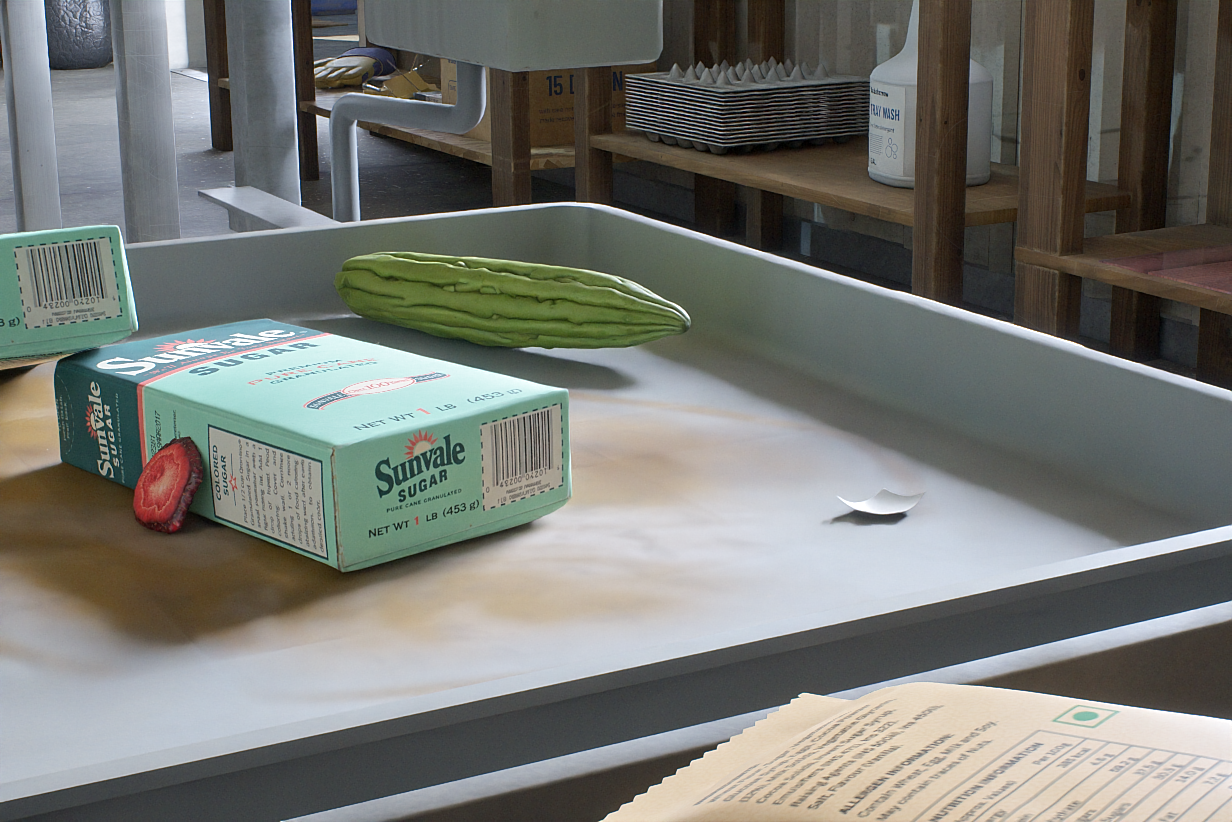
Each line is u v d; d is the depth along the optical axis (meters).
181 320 0.941
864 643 0.483
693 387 0.828
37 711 0.522
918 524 0.658
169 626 0.577
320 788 0.425
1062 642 0.456
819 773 0.330
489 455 0.638
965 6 2.697
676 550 0.636
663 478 0.707
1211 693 0.467
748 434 0.761
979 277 3.352
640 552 0.632
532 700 0.435
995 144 3.277
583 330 0.856
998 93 3.254
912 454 0.733
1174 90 2.940
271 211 1.271
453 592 0.600
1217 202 2.787
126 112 1.770
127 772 0.397
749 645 0.459
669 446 0.744
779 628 0.466
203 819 0.414
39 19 2.141
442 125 1.289
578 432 0.763
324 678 0.541
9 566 0.627
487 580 0.610
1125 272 2.497
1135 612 0.523
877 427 0.768
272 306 0.961
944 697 0.351
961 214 2.768
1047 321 2.632
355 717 0.421
